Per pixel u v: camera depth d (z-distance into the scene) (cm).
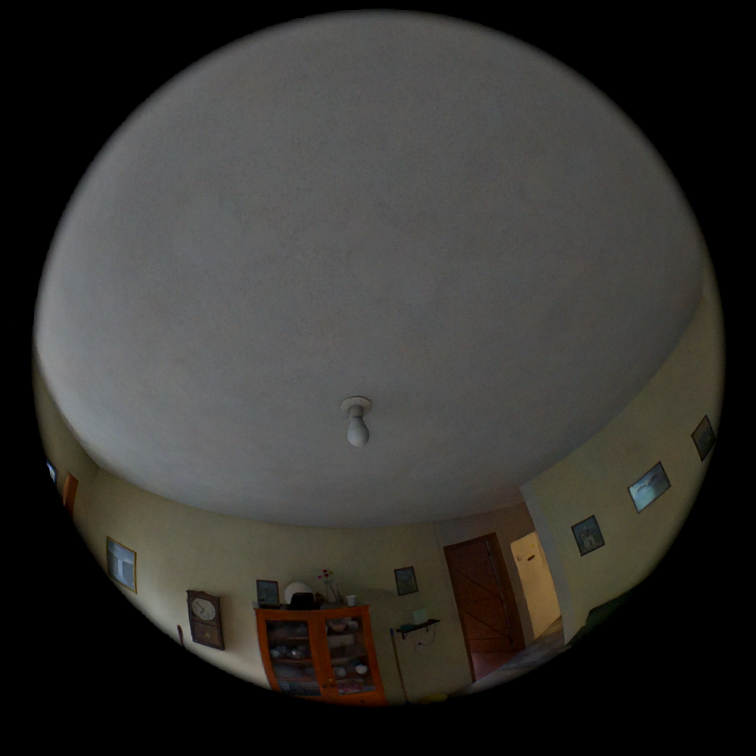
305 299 43.5
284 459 84.5
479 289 46.9
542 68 12.6
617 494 111.0
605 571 80.2
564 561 122.5
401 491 128.8
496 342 57.9
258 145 24.1
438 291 46.2
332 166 28.8
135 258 29.2
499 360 62.7
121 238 25.2
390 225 36.5
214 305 40.5
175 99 11.8
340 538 185.5
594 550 103.4
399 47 14.7
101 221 20.3
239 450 77.4
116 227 23.2
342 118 23.7
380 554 187.6
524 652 91.0
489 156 28.9
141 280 32.5
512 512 301.4
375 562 178.9
